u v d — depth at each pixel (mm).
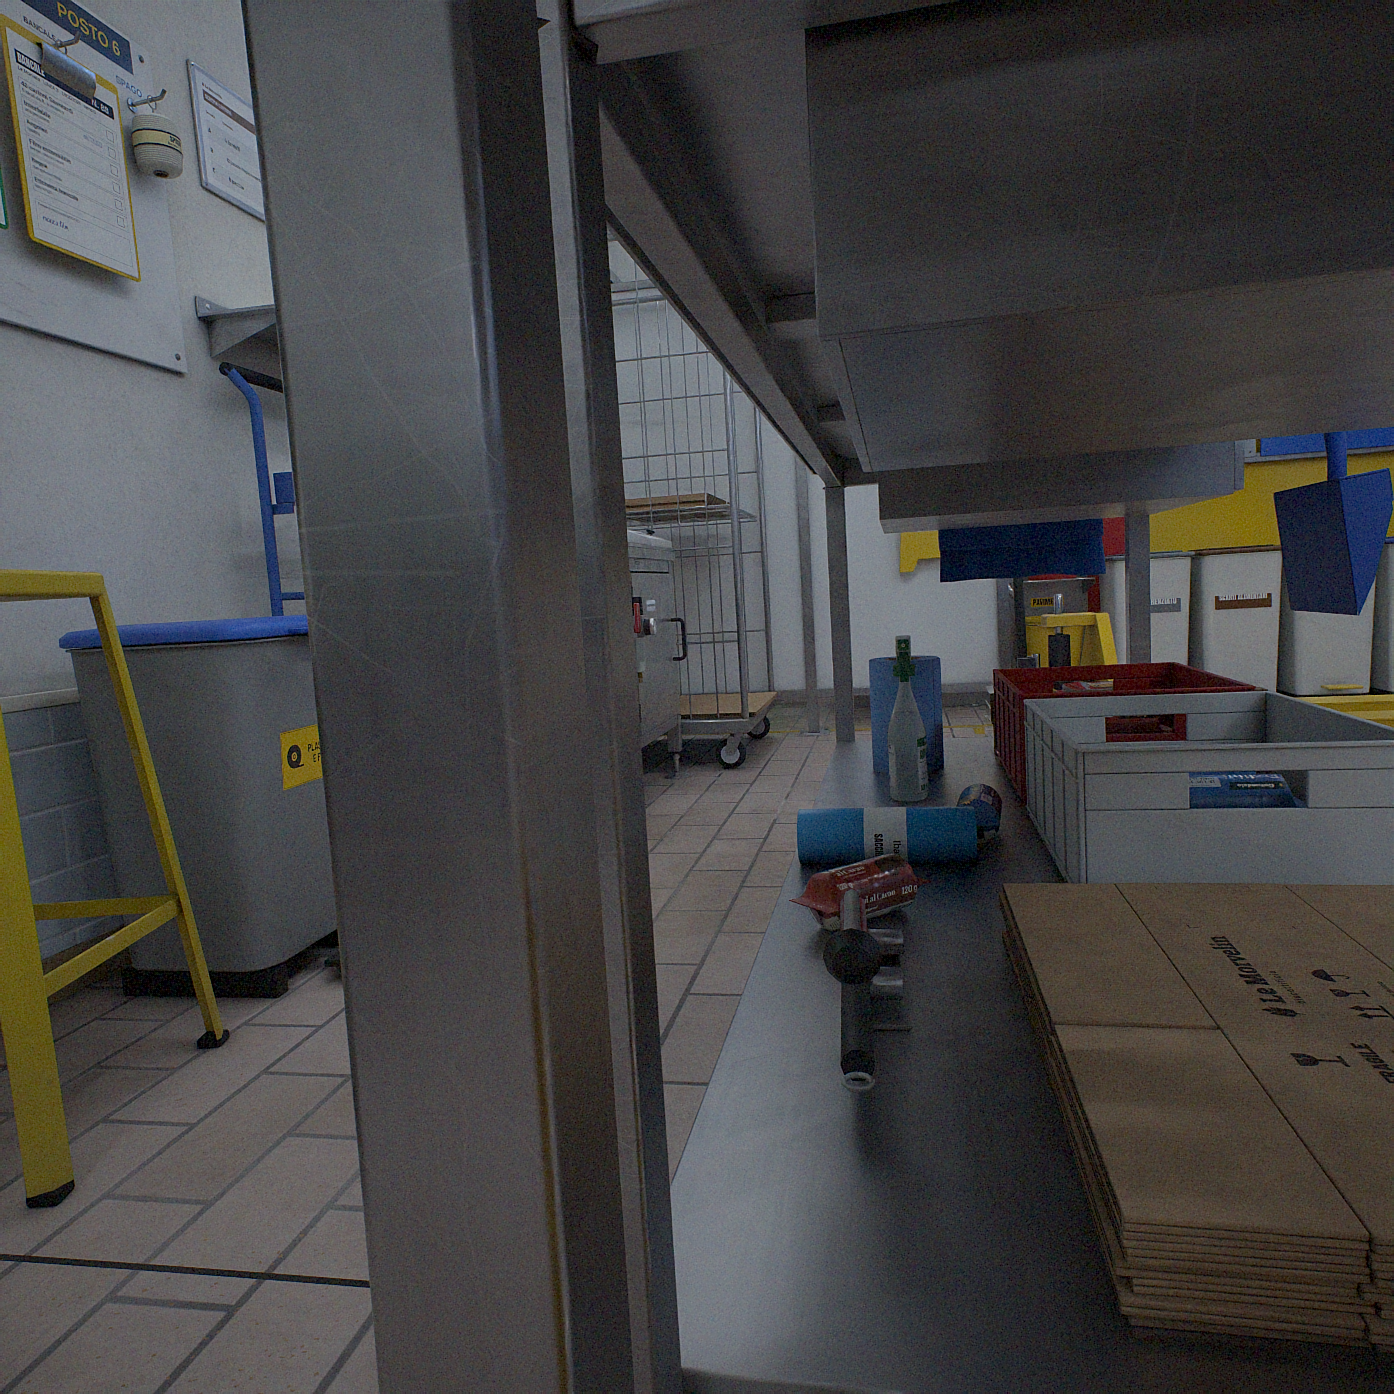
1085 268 366
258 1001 1528
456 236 143
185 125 1959
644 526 3936
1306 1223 438
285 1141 1119
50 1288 902
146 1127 1172
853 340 397
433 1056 158
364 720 154
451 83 141
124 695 1302
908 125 373
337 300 148
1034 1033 741
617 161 468
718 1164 602
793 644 3872
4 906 1026
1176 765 953
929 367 457
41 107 1571
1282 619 4044
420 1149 161
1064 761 1048
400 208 144
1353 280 358
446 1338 164
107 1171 1084
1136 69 356
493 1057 156
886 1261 509
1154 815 962
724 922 1754
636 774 406
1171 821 959
